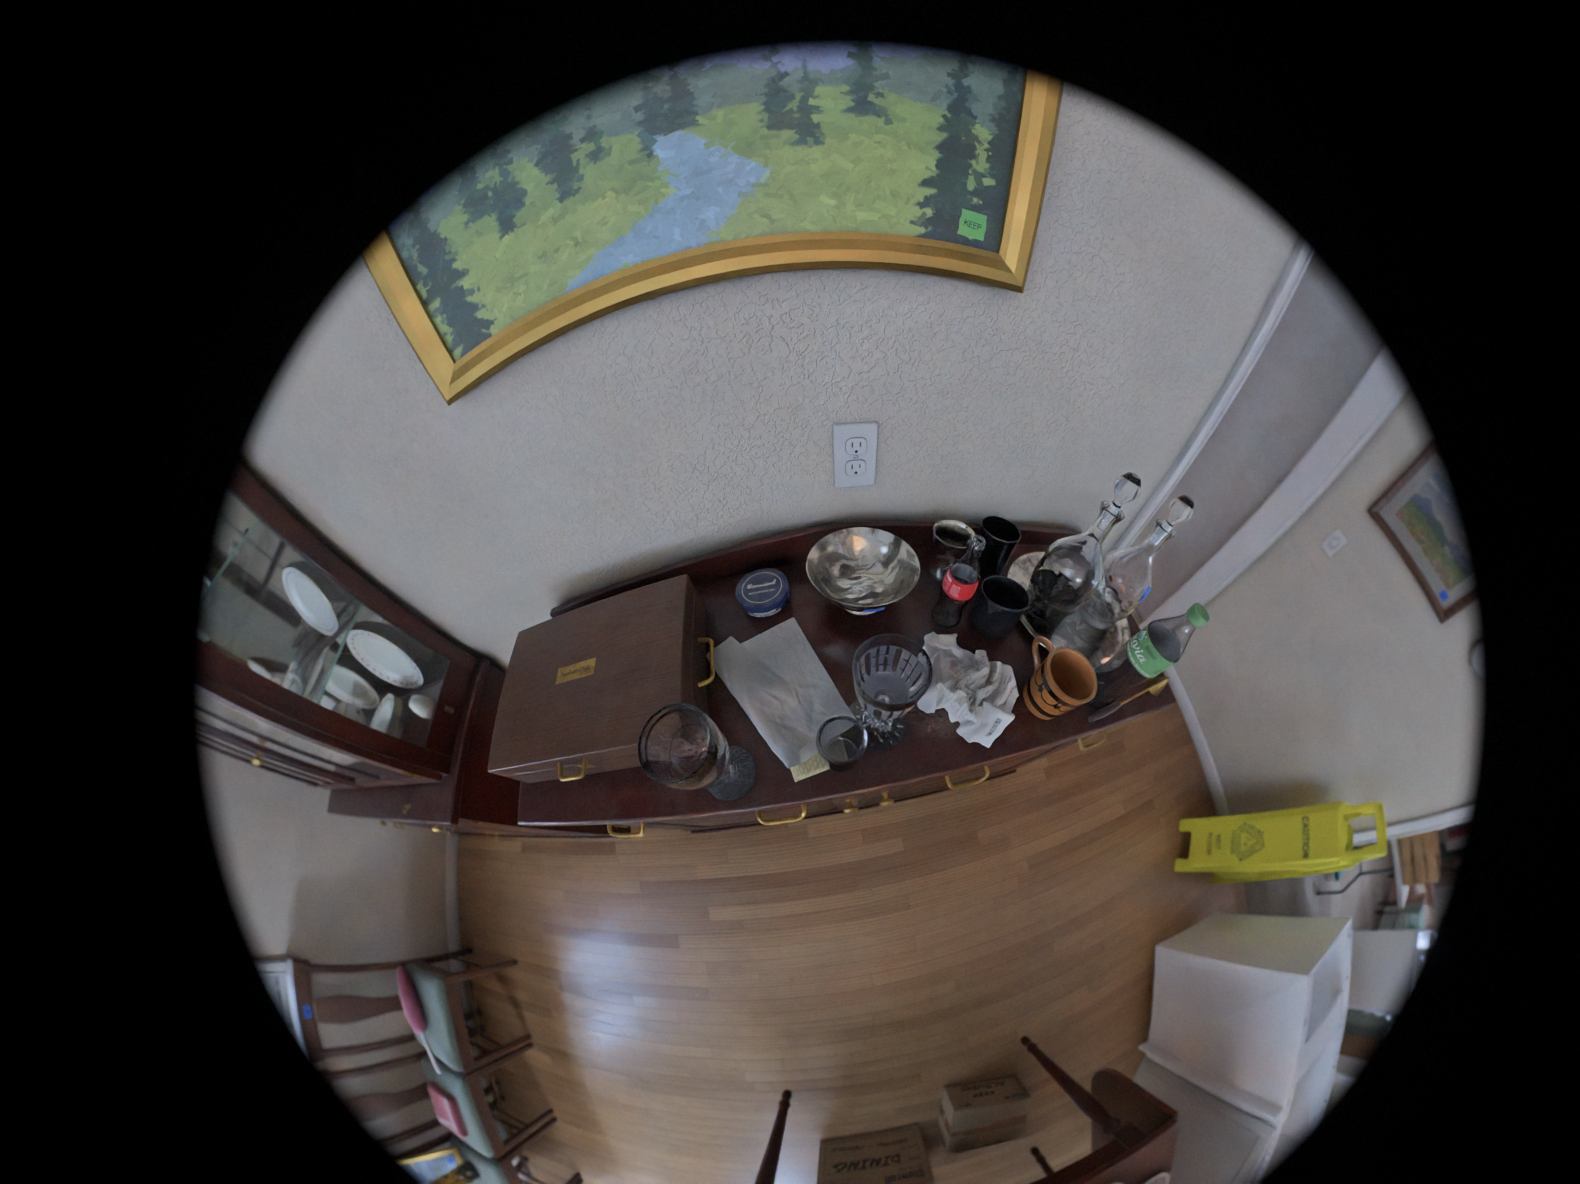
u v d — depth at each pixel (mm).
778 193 101
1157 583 1404
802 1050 802
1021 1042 748
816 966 959
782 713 459
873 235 149
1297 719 627
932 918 1027
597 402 266
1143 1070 510
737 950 980
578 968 879
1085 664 398
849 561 545
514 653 415
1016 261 158
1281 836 533
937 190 98
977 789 1229
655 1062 726
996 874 1082
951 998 882
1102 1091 375
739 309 220
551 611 528
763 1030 837
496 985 749
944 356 300
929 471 480
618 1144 460
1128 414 345
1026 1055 727
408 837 742
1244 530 708
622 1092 623
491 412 203
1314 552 441
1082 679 409
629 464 364
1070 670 428
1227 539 876
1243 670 911
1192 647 1213
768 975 941
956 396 356
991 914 1017
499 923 904
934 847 1141
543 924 944
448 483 242
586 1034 737
